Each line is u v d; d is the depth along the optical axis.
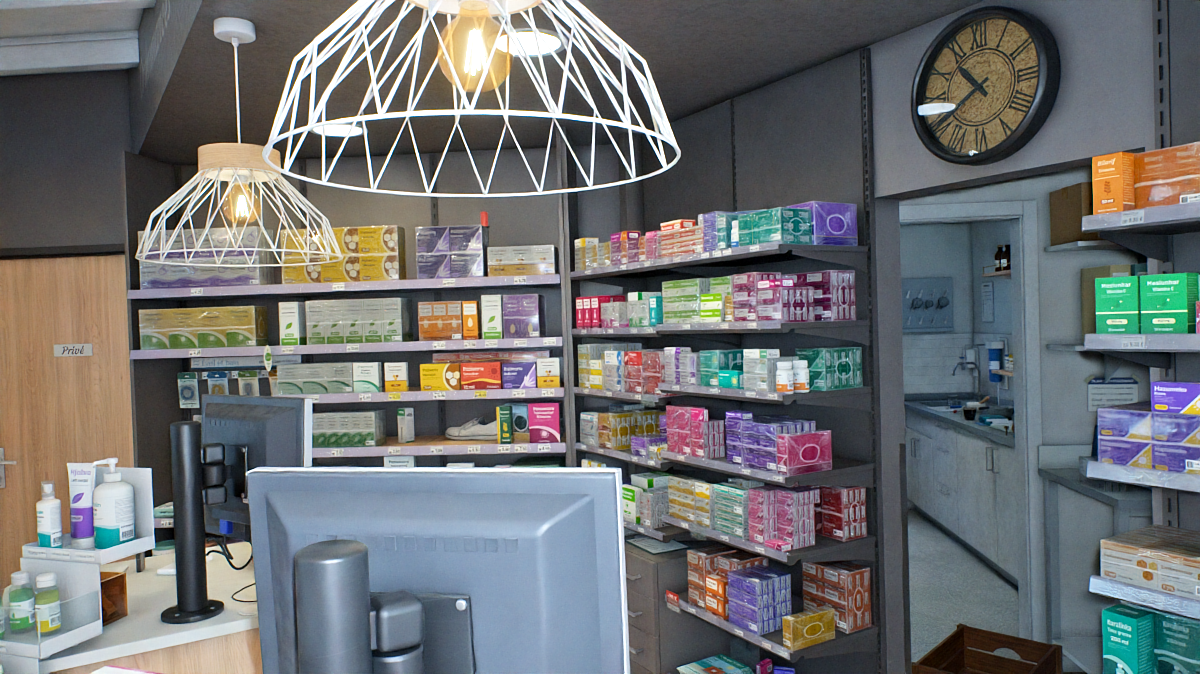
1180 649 1.594
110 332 4.031
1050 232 3.615
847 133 2.560
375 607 0.719
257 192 3.872
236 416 1.858
